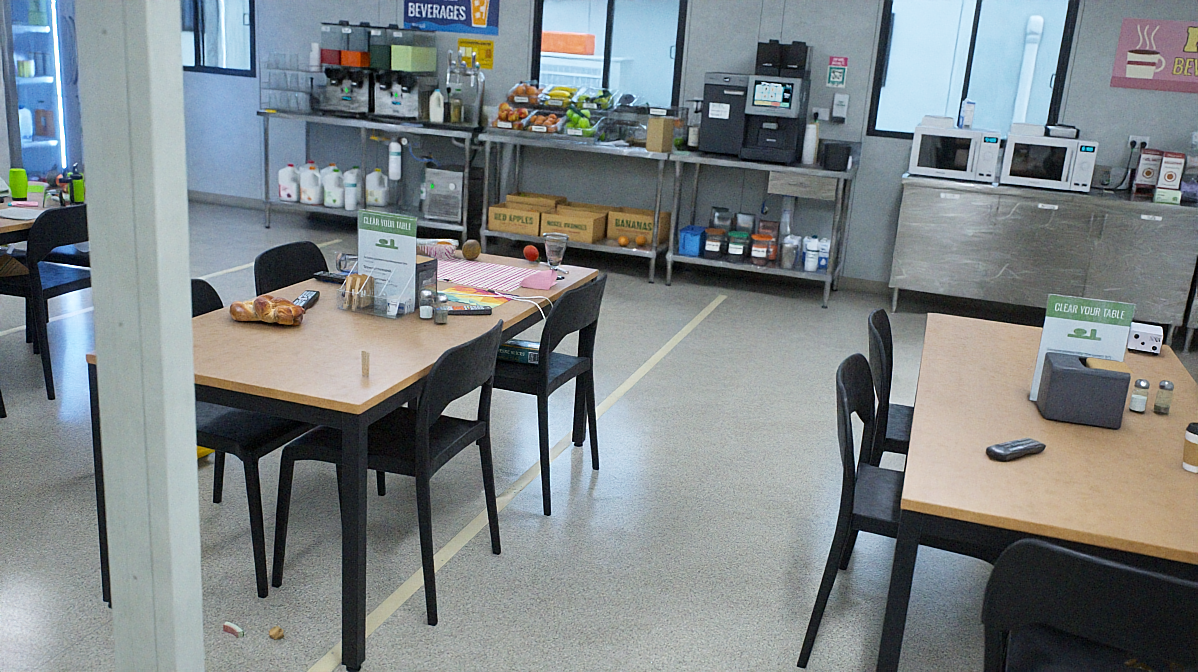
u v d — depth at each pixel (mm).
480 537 3498
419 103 7884
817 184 6804
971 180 6815
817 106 7351
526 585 3216
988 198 6605
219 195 9085
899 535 2231
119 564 2026
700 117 7625
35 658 2685
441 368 2794
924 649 3026
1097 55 6735
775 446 4496
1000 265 6676
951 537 2204
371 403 2567
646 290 7142
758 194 7623
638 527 3654
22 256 4906
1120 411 2712
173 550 1979
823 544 3629
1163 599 1820
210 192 9107
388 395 2644
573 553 3436
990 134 6606
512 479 3970
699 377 5355
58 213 4294
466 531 3528
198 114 8960
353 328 3128
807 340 6194
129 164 1795
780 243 7097
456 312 3353
